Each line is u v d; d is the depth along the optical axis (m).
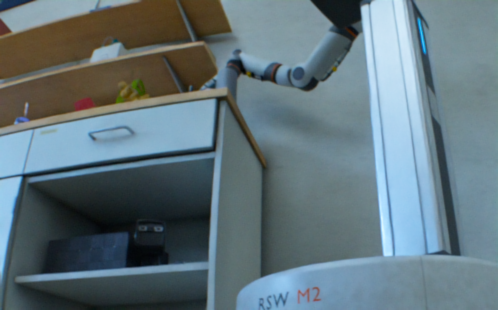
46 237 1.169
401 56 0.834
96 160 1.084
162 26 1.673
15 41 1.562
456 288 0.575
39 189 1.142
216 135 1.132
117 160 1.093
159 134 1.102
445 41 1.738
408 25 0.845
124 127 1.074
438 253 0.681
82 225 1.359
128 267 1.107
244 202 1.283
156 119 1.119
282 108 1.645
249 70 1.501
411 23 0.872
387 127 0.801
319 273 0.573
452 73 1.682
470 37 1.744
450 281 0.576
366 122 1.613
